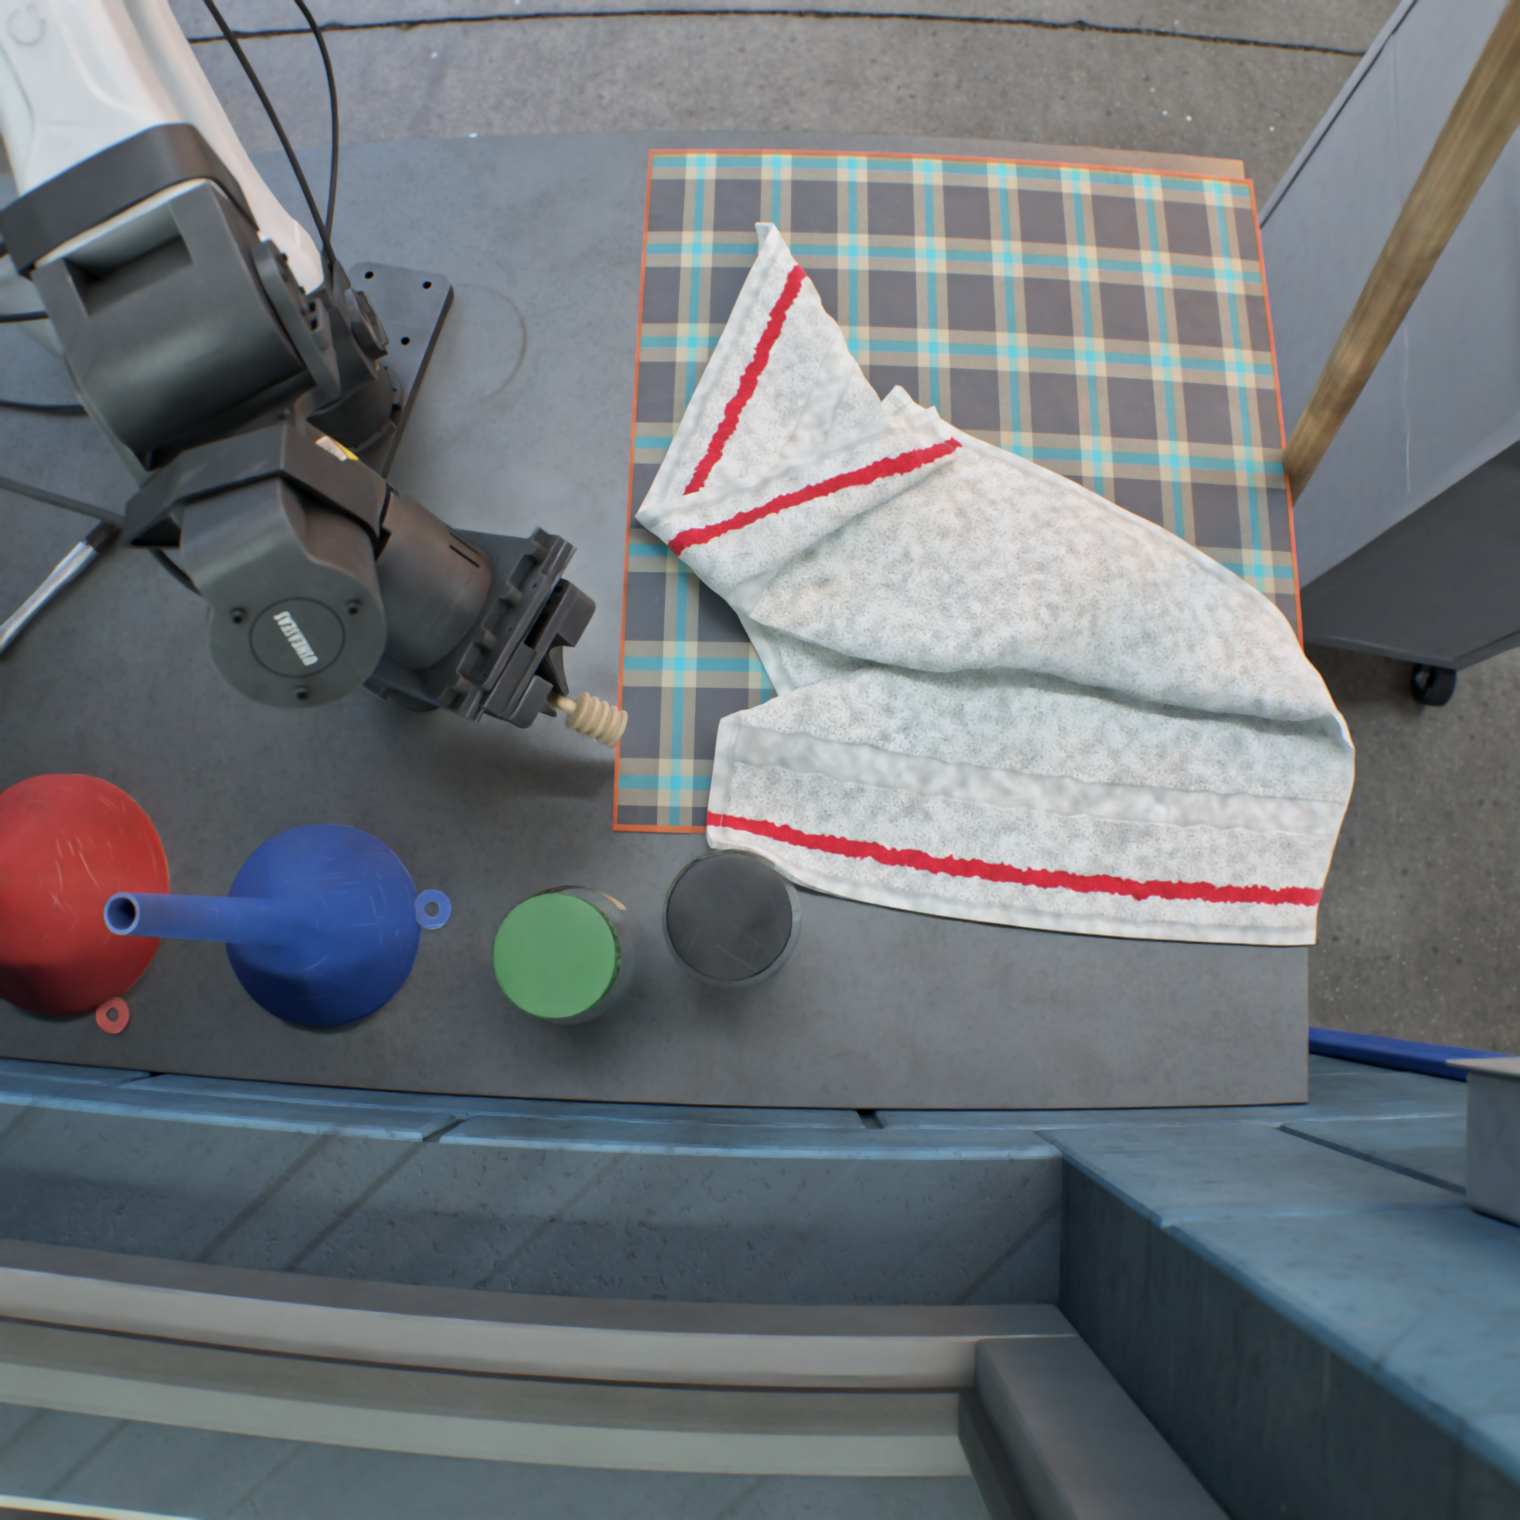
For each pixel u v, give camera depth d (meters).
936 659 0.611
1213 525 0.662
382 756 0.648
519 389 0.679
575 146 0.704
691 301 0.685
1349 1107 0.599
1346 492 1.190
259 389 0.372
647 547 0.663
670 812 0.641
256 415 0.378
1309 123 1.675
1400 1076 0.729
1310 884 0.629
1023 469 0.661
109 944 0.606
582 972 0.530
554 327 0.685
